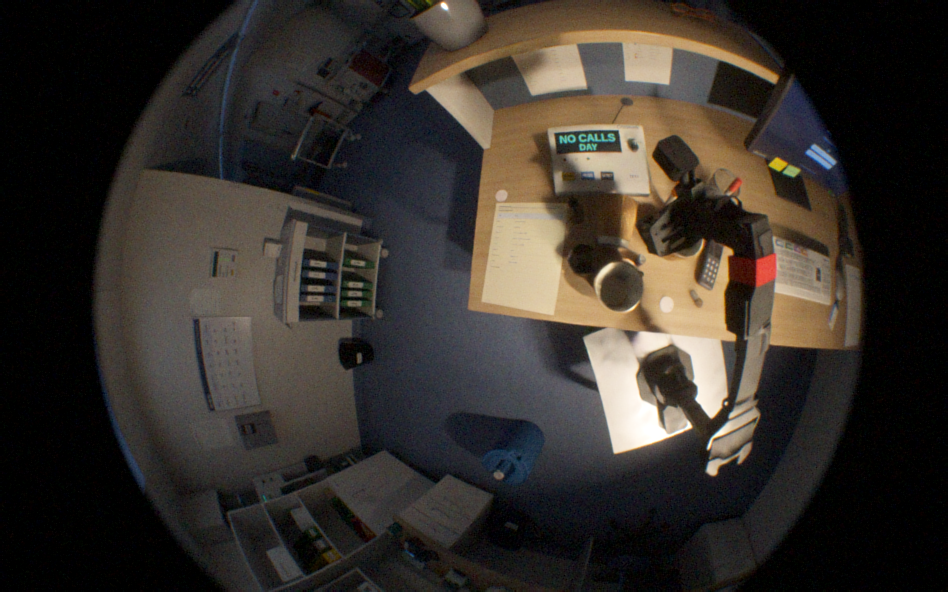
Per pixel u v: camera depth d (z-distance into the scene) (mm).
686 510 605
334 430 1889
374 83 2120
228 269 937
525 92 508
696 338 468
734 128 204
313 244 1610
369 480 1419
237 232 979
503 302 602
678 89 258
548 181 540
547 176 541
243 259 1071
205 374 729
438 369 1665
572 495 1098
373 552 768
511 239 592
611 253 466
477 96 520
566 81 421
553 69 384
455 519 1024
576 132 410
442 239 1664
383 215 2068
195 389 612
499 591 481
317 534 672
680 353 489
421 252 1769
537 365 1293
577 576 618
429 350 1710
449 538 848
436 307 1678
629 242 443
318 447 1668
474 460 1497
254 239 1134
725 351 708
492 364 1441
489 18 239
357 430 2174
